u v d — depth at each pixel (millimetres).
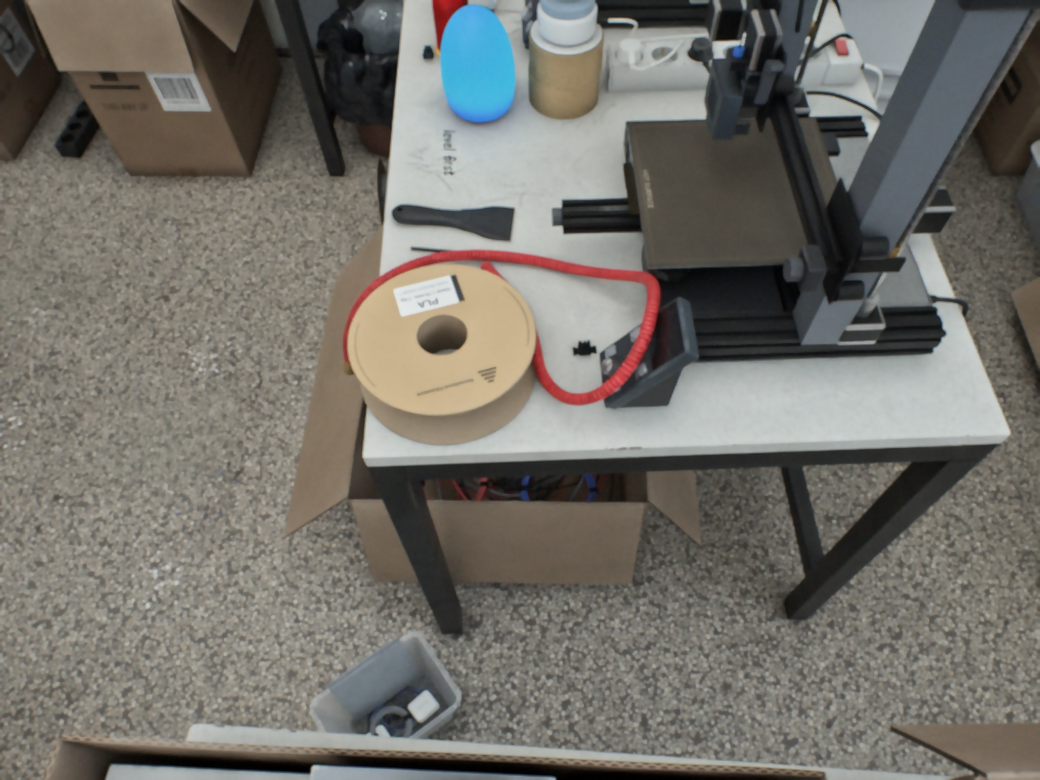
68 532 1560
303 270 1927
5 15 2072
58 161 2131
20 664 1424
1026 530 1568
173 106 1908
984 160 2145
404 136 1079
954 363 880
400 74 1151
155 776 514
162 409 1713
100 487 1613
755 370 874
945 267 1939
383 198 1860
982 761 381
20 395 1731
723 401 852
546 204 1011
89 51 1749
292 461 1646
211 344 1807
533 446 822
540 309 919
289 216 2024
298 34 1739
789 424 837
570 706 1388
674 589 1502
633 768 476
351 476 1236
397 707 1315
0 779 1323
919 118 578
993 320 1851
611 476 1625
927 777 655
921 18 1583
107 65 1772
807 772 472
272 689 1402
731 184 891
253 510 1587
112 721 1373
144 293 1886
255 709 1384
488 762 485
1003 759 384
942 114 576
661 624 1466
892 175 626
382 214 1870
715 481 1624
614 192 1023
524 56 1175
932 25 548
